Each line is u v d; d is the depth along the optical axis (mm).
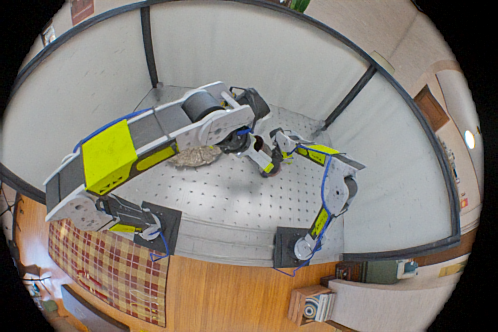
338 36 392
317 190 733
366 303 519
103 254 844
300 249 460
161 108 159
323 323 893
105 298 621
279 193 681
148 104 763
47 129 161
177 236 513
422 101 878
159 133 144
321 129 973
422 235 195
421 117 227
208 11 407
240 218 596
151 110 154
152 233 374
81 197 91
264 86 835
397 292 320
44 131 147
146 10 309
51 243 540
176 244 498
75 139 326
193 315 833
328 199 328
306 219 650
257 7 380
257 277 1110
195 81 842
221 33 533
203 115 170
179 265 1031
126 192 530
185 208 567
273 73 734
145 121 147
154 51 600
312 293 907
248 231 579
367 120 598
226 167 683
